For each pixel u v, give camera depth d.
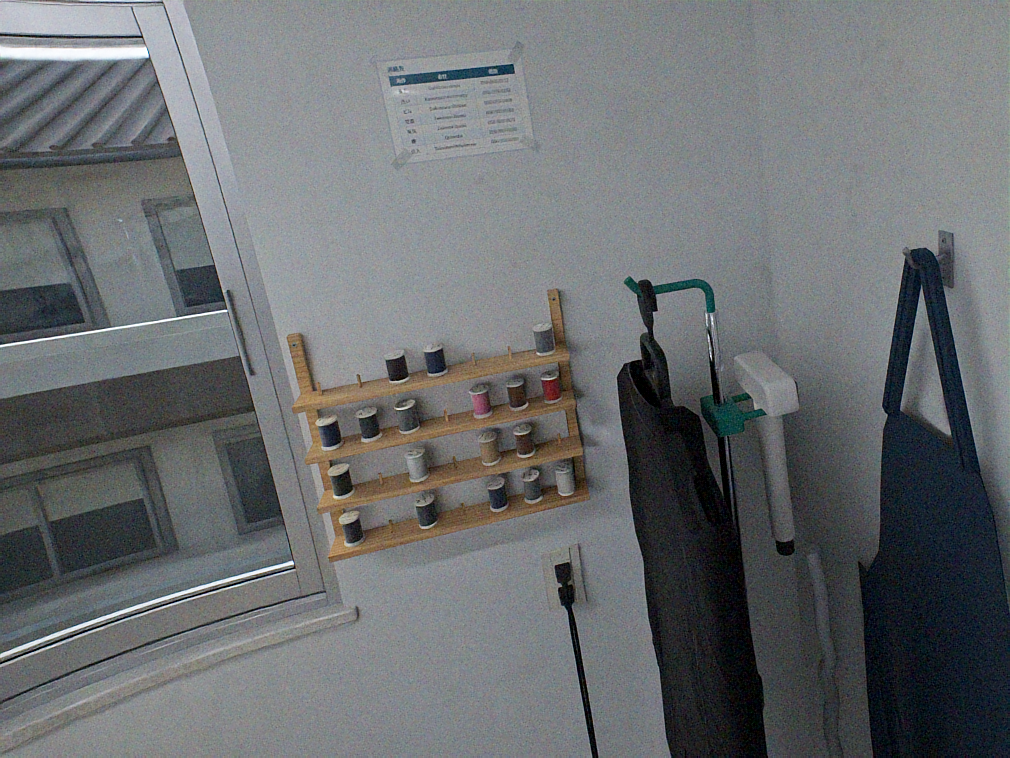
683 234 1.224
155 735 1.220
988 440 0.745
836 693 1.123
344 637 1.254
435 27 1.071
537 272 1.184
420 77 1.080
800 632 1.461
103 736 1.203
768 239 1.260
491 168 1.132
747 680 0.711
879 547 0.995
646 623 1.379
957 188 0.724
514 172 1.141
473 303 1.173
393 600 1.258
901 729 1.010
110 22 1.011
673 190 1.203
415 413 1.144
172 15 1.017
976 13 0.660
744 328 1.288
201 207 1.078
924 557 0.864
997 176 0.665
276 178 1.071
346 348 1.146
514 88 1.112
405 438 1.129
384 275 1.134
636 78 1.149
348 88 1.065
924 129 0.762
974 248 0.714
